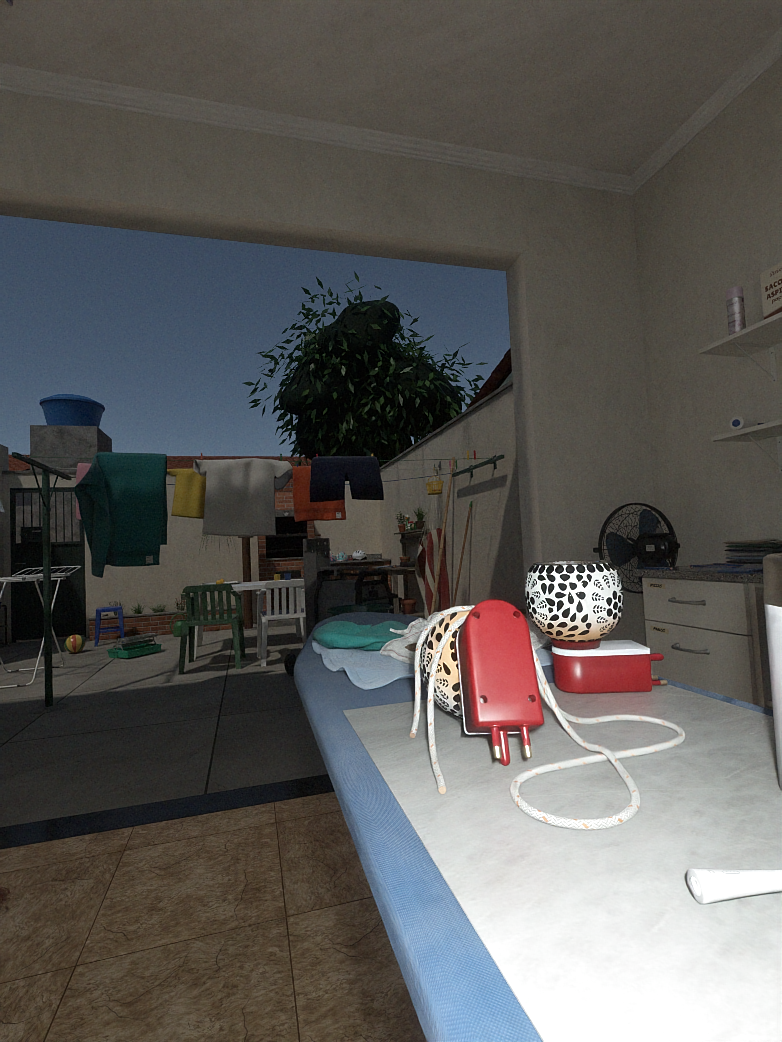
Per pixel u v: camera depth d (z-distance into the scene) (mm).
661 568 1985
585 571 469
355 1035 1082
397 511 7356
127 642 5598
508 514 4240
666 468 2635
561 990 166
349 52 1983
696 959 176
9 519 6936
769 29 1970
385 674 592
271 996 1187
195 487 3979
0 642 6727
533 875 224
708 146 2342
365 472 3878
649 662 479
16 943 1391
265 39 1918
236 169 2233
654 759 335
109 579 7216
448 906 209
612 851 239
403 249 2520
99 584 7179
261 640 4743
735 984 165
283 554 7792
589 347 2666
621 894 210
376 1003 1156
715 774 310
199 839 1863
